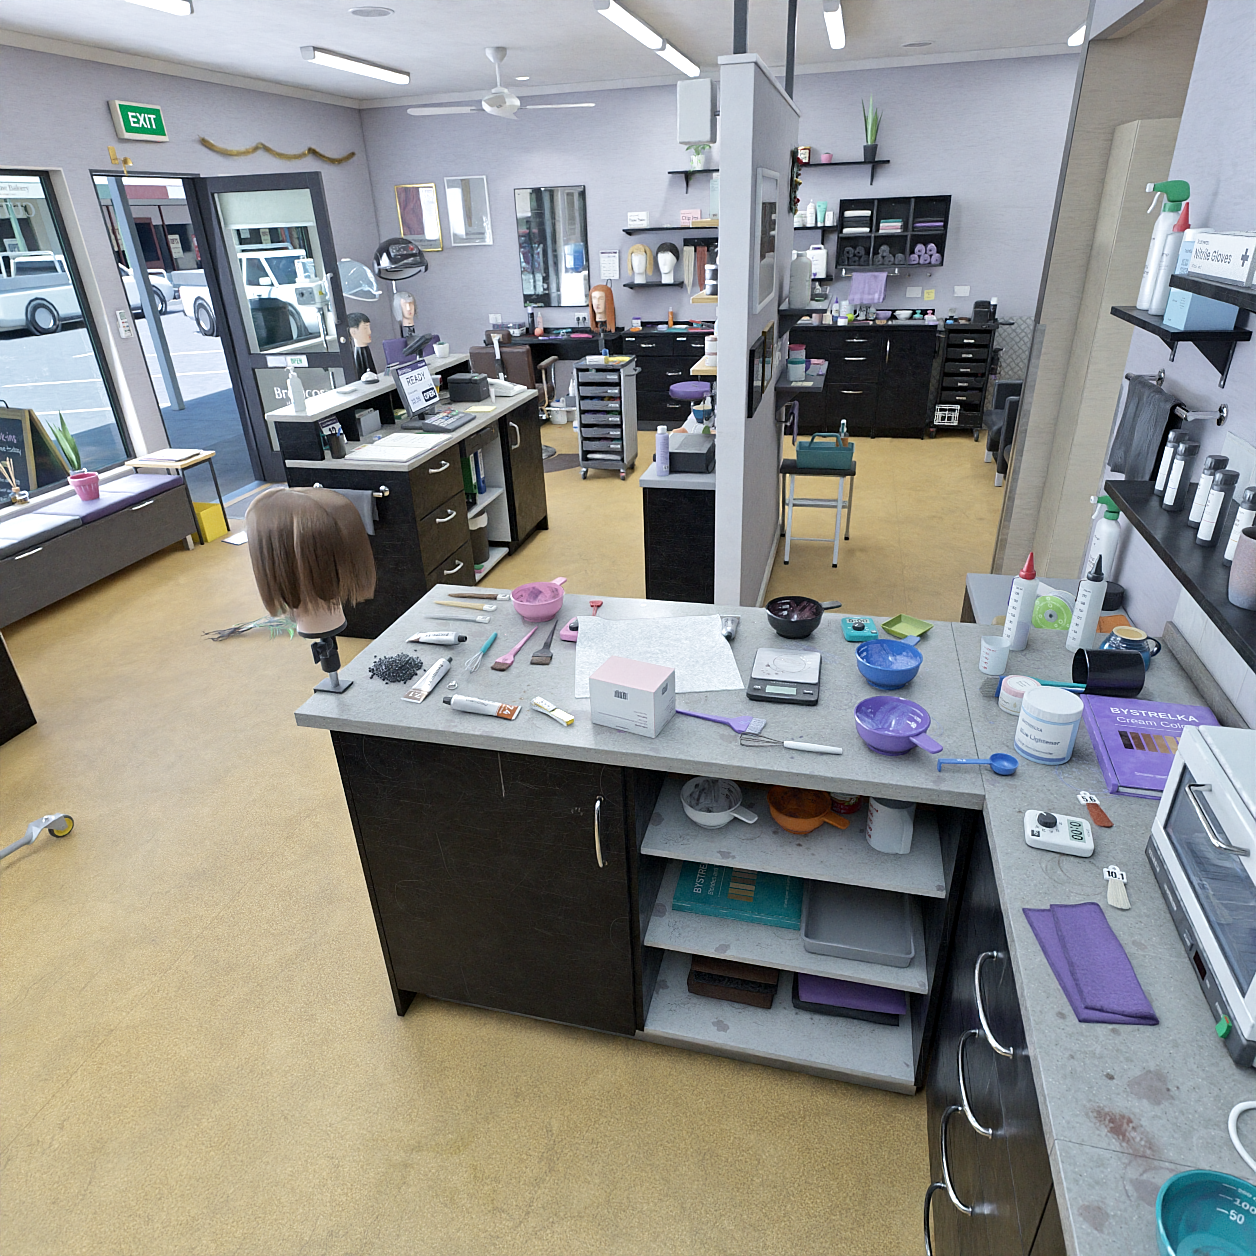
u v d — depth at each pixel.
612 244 7.136
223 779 2.990
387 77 5.639
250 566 4.852
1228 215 1.691
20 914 2.433
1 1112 1.885
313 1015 2.085
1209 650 1.605
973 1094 1.271
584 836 1.644
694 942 1.791
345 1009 2.097
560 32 4.764
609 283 7.286
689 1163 1.728
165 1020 2.088
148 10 3.915
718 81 6.414
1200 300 1.560
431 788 1.690
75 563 4.336
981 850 1.374
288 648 3.895
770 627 1.923
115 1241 1.635
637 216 6.817
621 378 5.791
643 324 7.357
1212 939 0.988
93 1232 1.651
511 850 1.713
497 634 1.943
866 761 1.450
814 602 1.904
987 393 6.925
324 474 3.600
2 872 2.596
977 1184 1.196
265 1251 1.609
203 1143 1.804
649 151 6.747
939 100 6.125
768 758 1.469
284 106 6.247
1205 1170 0.769
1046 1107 0.896
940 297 6.697
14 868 2.611
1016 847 1.245
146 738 3.250
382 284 7.724
